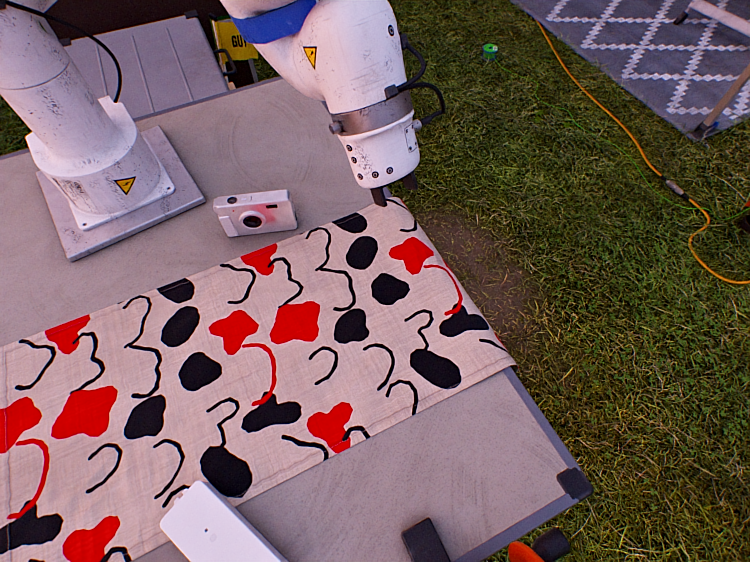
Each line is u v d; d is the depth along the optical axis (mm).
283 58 391
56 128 483
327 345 485
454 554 381
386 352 479
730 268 1370
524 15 2154
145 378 470
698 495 1041
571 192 1552
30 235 579
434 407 448
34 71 434
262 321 503
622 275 1365
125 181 549
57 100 463
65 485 417
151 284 535
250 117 698
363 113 373
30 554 388
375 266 540
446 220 1496
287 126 684
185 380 468
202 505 385
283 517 399
